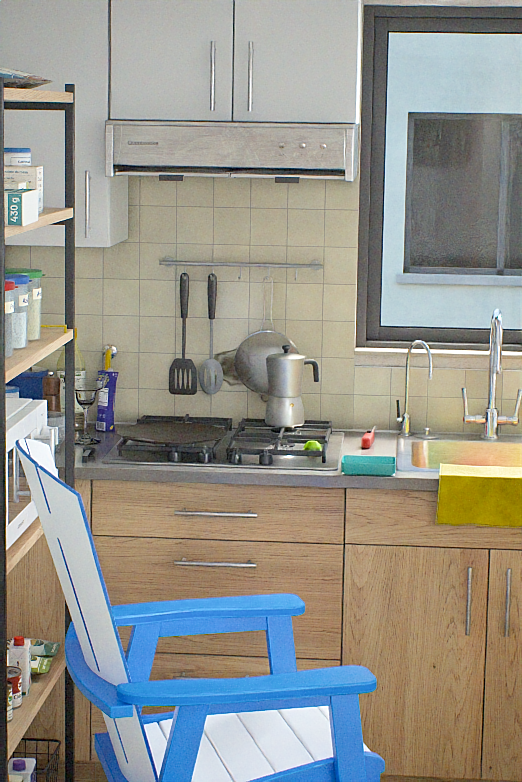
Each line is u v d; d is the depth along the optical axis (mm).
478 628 4294
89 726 4415
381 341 4860
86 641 3140
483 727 4332
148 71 4392
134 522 4324
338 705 3090
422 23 4744
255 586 4324
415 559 4280
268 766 3182
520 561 4260
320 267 4722
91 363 4856
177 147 4325
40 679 3964
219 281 4791
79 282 4824
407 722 4345
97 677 3138
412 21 4746
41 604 4376
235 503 4296
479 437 4745
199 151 4322
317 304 4779
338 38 4341
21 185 3630
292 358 4585
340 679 3063
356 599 4308
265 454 4300
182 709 3024
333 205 4734
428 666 4319
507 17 4683
